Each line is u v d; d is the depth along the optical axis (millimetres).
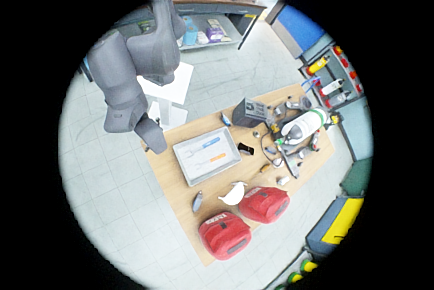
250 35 2658
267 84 2433
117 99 268
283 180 922
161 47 271
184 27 631
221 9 1437
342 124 2860
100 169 1350
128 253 1243
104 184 1331
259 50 2616
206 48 2185
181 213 727
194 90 1926
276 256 1743
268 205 652
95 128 1417
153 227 1390
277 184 964
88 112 1422
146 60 284
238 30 2374
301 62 3050
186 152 798
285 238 1850
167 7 272
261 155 976
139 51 272
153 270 1274
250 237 564
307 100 1282
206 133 881
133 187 1421
